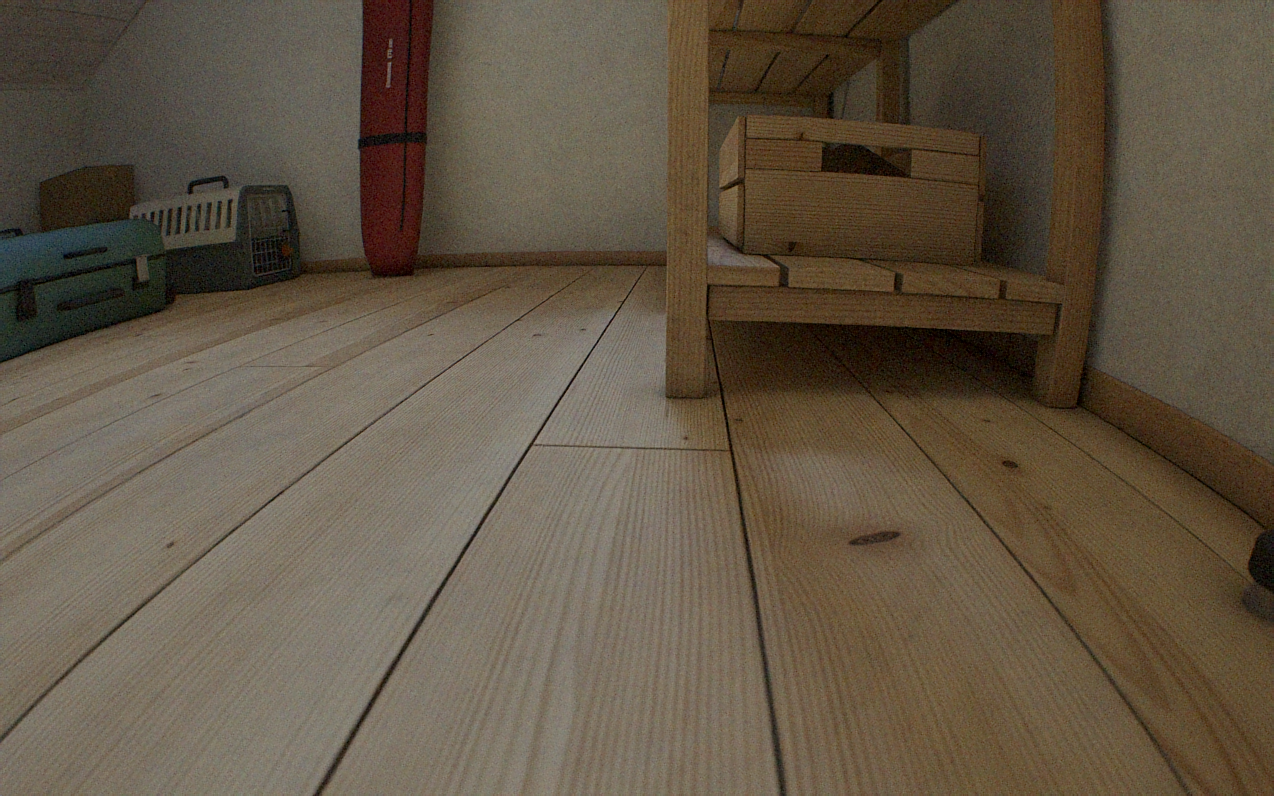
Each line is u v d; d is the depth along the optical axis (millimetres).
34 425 506
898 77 1047
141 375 696
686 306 561
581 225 1869
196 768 171
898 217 656
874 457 448
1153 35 389
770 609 278
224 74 1778
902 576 298
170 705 197
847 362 726
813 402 576
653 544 335
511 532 346
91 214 1661
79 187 1610
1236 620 225
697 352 573
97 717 181
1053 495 377
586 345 805
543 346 801
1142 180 451
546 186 1841
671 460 446
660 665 243
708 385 629
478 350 783
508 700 222
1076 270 518
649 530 350
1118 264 503
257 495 381
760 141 645
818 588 292
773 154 648
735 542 336
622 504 381
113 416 536
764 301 562
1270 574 215
